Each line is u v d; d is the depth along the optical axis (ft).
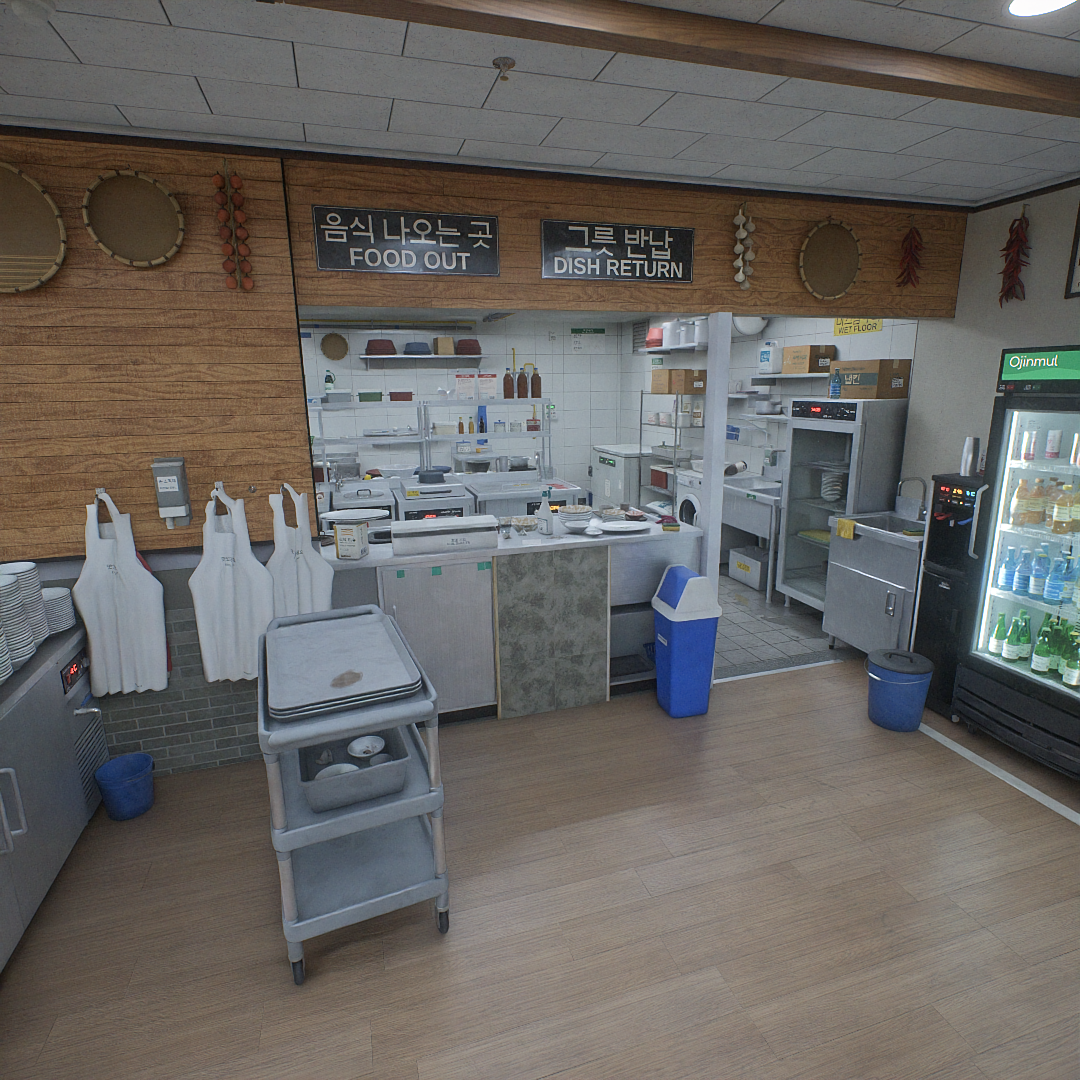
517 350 28.382
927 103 7.451
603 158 9.110
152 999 6.277
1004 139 8.621
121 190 8.038
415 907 7.325
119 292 8.290
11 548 8.543
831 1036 5.831
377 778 6.462
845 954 6.653
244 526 9.212
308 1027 5.979
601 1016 6.041
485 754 10.304
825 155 9.124
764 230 10.896
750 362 20.582
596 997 6.227
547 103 7.282
